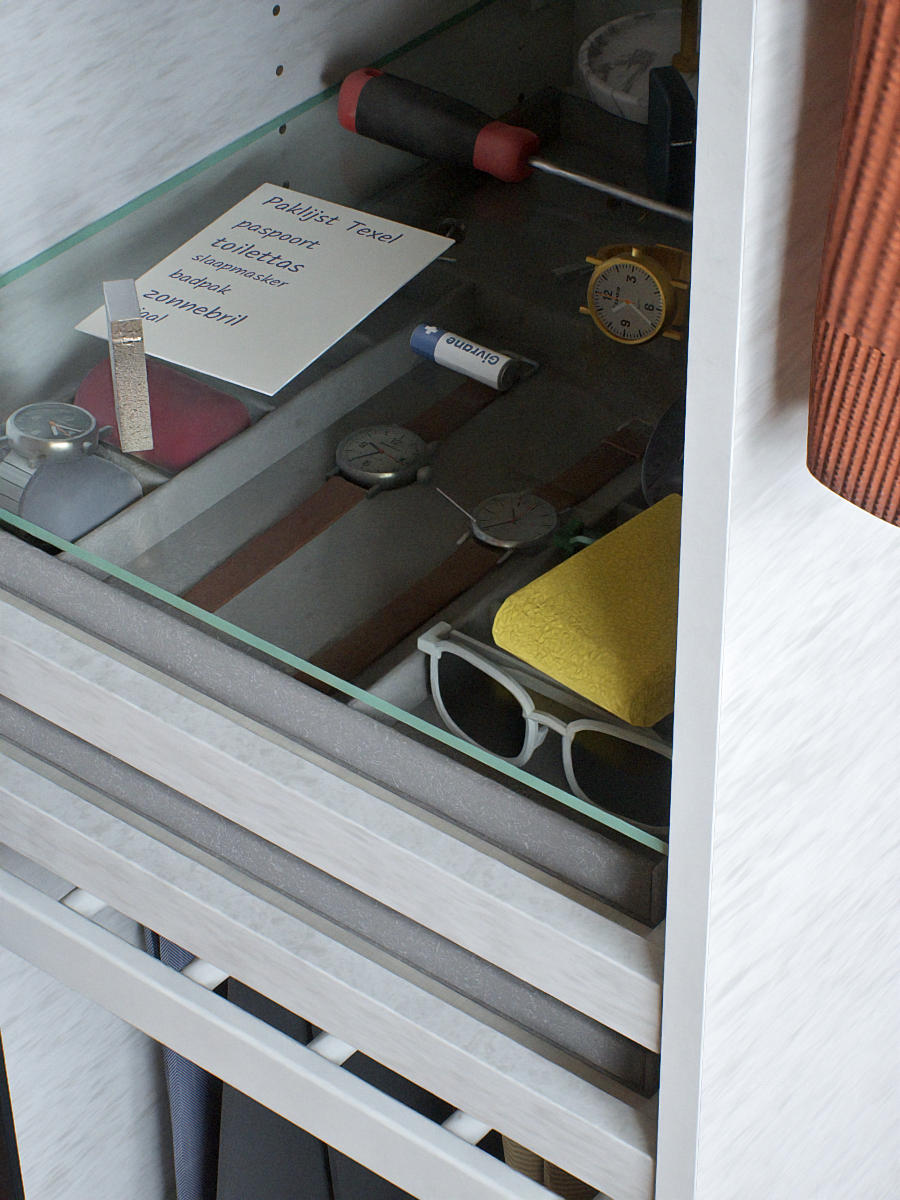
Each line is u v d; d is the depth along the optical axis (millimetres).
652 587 1138
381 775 1211
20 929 1390
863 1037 1225
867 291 865
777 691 1033
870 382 881
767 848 1076
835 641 1055
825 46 889
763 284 914
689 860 1049
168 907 1294
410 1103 1693
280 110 1488
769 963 1117
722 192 889
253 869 1304
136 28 1381
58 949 1377
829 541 1021
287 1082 1306
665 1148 1141
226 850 1311
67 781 1362
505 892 1143
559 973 1137
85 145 1384
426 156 1439
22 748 1378
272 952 1258
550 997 1216
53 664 1258
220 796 1226
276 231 1396
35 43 1332
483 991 1239
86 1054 1666
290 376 1299
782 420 959
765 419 949
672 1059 1111
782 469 972
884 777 1138
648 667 1100
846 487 906
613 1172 1178
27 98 1342
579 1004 1138
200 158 1453
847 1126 1249
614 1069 1207
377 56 1535
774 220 904
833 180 925
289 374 1300
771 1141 1187
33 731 1365
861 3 823
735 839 1051
